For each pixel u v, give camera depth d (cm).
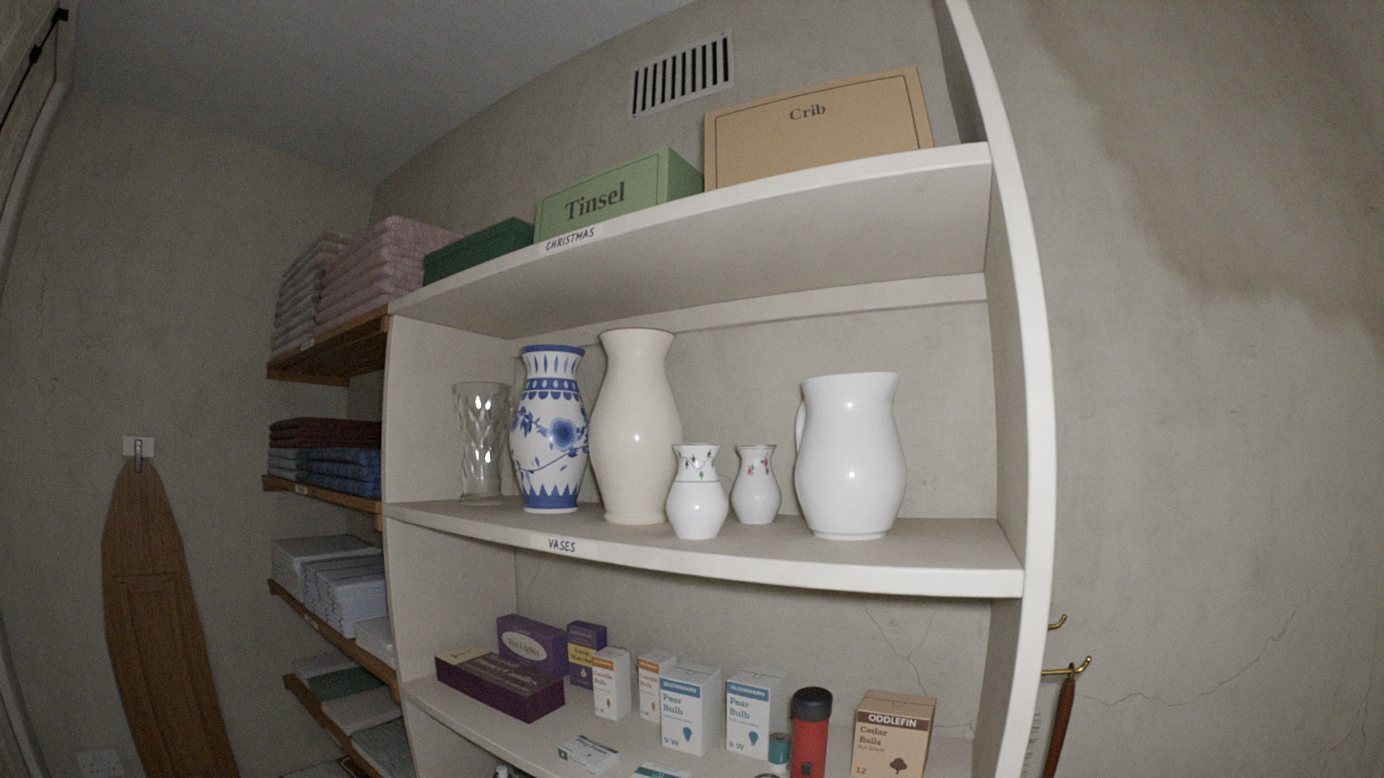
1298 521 35.3
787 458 71.8
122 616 66.7
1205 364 44.4
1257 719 33.9
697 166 82.1
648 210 49.0
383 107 107.9
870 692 56.1
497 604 92.1
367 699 106.3
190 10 48.5
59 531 55.4
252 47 69.0
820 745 42.0
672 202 47.6
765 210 45.5
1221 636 39.9
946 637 59.2
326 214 132.3
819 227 48.9
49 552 51.5
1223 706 37.6
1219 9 36.2
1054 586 53.0
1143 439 48.6
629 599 83.5
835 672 66.0
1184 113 43.5
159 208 80.6
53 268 52.7
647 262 59.3
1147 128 47.0
